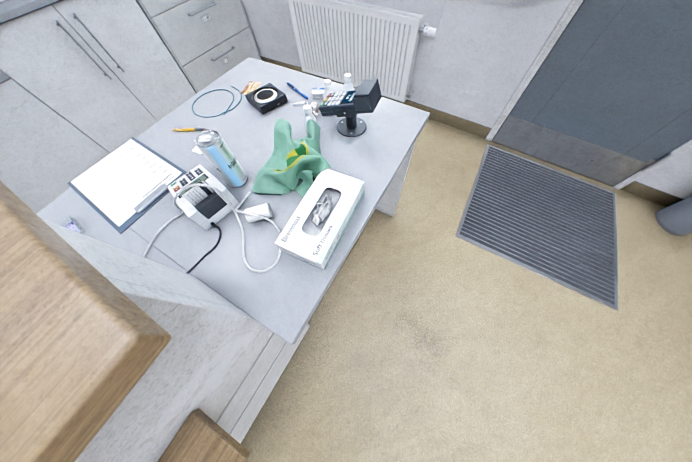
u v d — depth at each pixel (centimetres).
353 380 100.0
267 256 51.2
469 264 125.4
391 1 131.4
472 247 130.2
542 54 116.0
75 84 116.5
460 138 172.8
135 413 27.5
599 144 135.1
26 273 13.1
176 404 34.9
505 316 112.2
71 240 23.5
